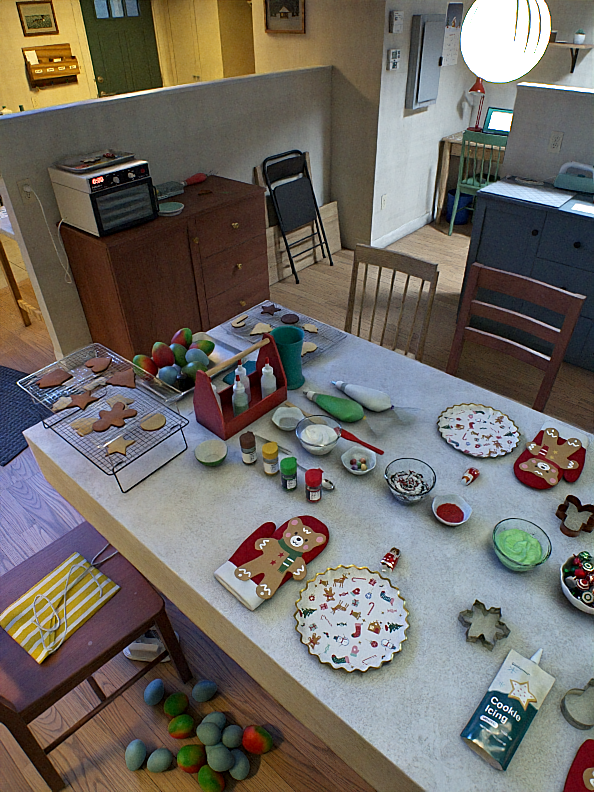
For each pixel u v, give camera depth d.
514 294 1.825
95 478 1.324
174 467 1.351
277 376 1.534
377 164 3.858
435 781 0.795
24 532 2.116
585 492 1.259
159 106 2.803
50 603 1.363
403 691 0.906
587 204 2.664
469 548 1.140
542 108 2.814
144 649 1.660
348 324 2.403
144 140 2.819
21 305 3.326
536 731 0.847
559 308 1.725
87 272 2.667
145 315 2.732
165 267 2.707
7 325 3.473
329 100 3.801
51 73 4.970
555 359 1.787
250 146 3.410
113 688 1.627
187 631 1.778
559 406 2.703
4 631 1.311
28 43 4.785
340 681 0.922
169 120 2.885
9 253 4.477
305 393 1.561
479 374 2.939
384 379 1.640
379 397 1.486
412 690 0.907
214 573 1.081
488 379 2.900
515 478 1.300
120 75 5.590
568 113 2.743
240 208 2.931
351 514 1.222
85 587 1.409
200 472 1.336
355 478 1.311
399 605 1.036
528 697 0.867
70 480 1.351
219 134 3.183
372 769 0.901
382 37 3.340
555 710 0.871
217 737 1.439
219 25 5.264
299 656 0.959
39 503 2.239
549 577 1.077
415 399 1.558
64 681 1.216
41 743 1.498
